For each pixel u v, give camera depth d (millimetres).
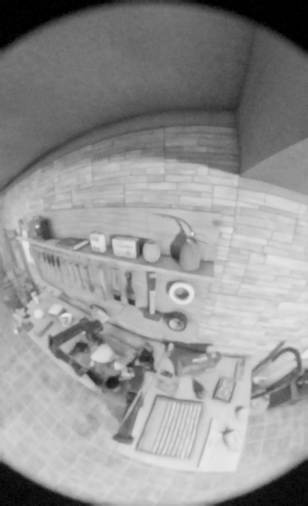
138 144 516
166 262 580
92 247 688
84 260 888
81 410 854
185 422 433
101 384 667
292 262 463
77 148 617
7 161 504
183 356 886
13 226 1354
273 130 125
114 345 972
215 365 720
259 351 728
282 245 461
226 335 772
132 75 184
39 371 1149
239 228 519
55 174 741
